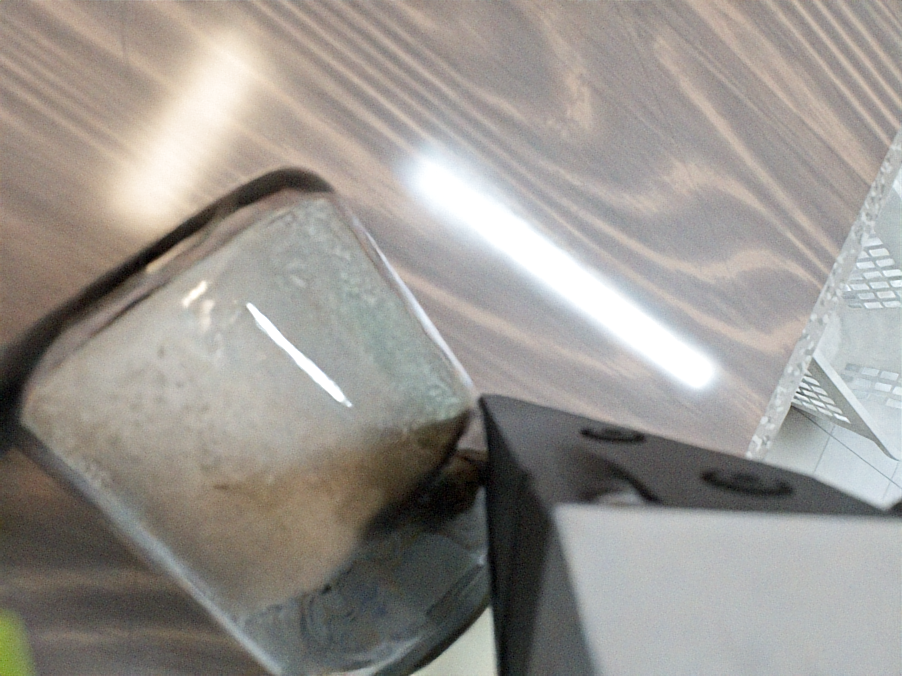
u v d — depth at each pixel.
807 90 0.194
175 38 0.123
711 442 0.191
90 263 0.121
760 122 0.187
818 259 0.203
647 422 0.180
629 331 0.175
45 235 0.117
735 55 0.181
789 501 0.055
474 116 0.150
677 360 0.183
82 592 0.125
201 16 0.125
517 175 0.156
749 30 0.182
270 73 0.131
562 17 0.157
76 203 0.119
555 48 0.157
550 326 0.164
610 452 0.070
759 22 0.184
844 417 1.453
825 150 0.200
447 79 0.146
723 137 0.182
